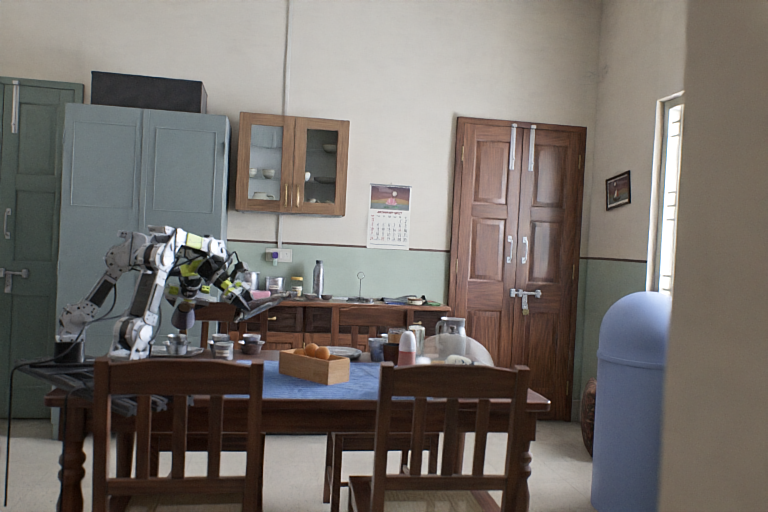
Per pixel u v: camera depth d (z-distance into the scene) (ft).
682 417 2.032
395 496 6.532
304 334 13.215
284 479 10.946
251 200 13.500
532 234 15.422
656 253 13.236
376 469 5.546
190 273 7.293
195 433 8.272
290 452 12.348
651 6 13.574
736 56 1.871
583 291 15.766
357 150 14.799
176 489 5.302
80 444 6.130
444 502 6.429
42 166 13.617
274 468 11.446
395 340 8.592
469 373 5.539
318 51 14.608
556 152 15.457
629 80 14.276
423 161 15.054
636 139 13.878
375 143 14.863
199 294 7.716
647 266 13.243
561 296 15.545
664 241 13.077
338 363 7.020
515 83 15.375
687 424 2.007
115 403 5.501
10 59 13.581
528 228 15.374
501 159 15.240
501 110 15.333
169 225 12.554
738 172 1.839
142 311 6.077
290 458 12.010
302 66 14.557
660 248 13.108
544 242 15.457
